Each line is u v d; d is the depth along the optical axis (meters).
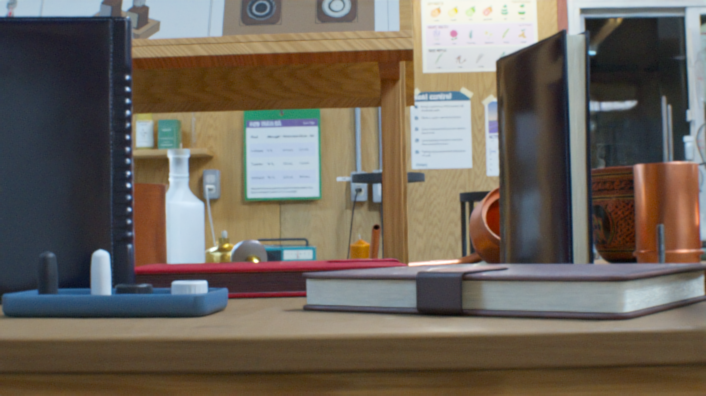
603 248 1.248
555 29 3.626
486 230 1.167
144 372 0.479
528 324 0.501
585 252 0.820
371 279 0.602
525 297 0.541
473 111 3.627
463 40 3.639
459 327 0.494
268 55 0.865
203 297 0.585
